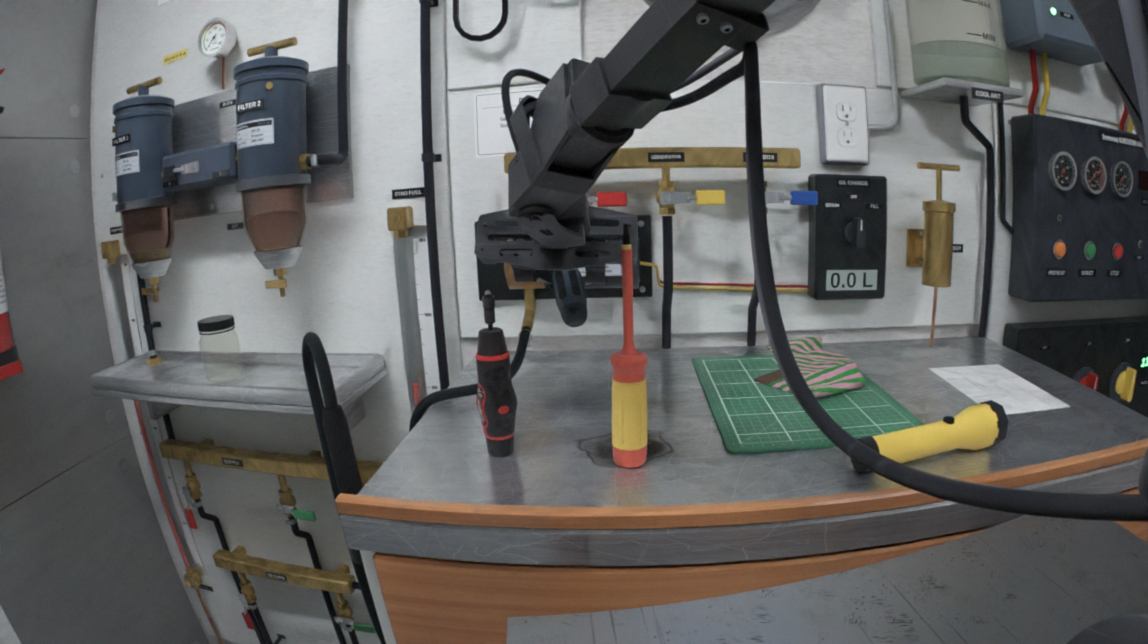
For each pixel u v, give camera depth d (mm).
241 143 705
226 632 1100
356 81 810
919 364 693
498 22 777
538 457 511
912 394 590
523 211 408
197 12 799
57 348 808
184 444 921
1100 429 416
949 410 531
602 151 353
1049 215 689
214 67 819
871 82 757
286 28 798
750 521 377
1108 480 348
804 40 755
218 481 991
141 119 722
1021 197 726
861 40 745
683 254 826
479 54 789
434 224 812
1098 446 385
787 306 829
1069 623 214
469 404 650
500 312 866
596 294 839
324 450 544
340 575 952
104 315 949
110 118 853
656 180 808
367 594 565
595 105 301
